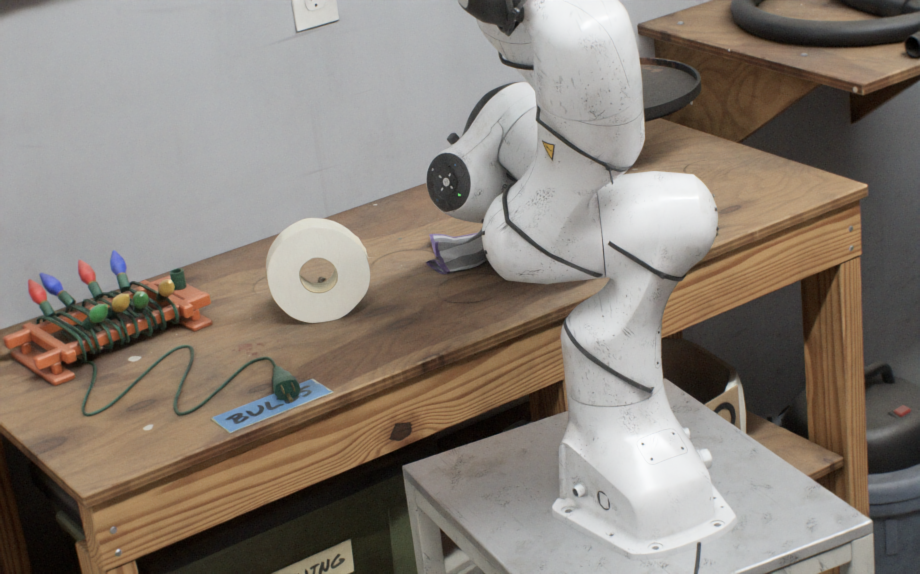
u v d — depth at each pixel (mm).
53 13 2506
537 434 2394
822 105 3336
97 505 2153
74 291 2634
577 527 2173
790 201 2672
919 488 3109
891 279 3561
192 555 2316
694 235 2060
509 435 2401
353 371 2339
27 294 2596
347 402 2296
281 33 2702
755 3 3015
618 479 2123
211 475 2226
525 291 2497
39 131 2540
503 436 2400
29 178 2551
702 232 2061
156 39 2598
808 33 2823
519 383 2449
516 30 2083
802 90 2821
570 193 2005
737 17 2947
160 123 2636
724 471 2257
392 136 2855
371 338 2420
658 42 3075
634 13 3046
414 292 2536
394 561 2527
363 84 2801
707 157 2867
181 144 2663
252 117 2713
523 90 2285
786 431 2949
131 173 2632
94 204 2614
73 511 2433
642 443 2133
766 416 3286
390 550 2518
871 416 3160
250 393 2316
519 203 2056
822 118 3345
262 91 2711
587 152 1964
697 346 2921
